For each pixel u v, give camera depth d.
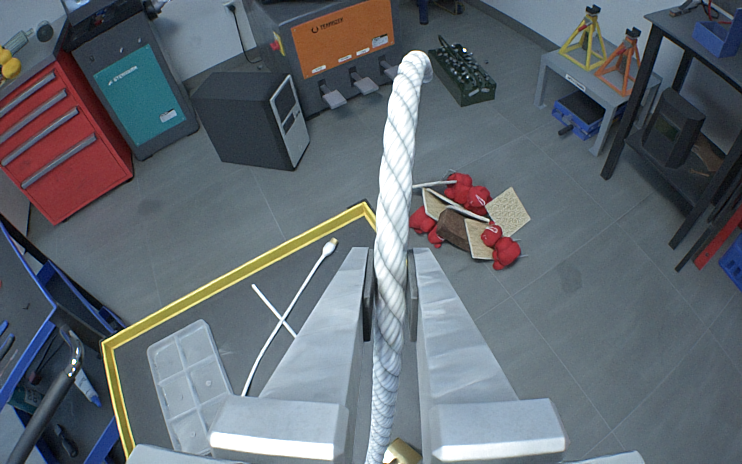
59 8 1.623
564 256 1.478
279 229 1.717
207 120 1.753
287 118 1.703
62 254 1.822
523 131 1.871
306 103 1.980
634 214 1.535
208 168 1.995
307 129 2.053
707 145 1.349
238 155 1.906
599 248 1.474
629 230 1.497
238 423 0.059
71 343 0.560
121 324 1.258
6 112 1.325
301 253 0.589
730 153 0.980
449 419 0.060
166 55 1.931
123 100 1.790
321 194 1.795
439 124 1.956
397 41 1.961
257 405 0.063
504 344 1.328
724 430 0.982
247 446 0.055
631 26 1.598
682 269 1.360
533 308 1.383
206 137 2.143
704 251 1.336
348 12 1.711
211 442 0.056
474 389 0.070
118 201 1.970
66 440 0.750
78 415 0.810
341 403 0.068
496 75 2.142
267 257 0.576
